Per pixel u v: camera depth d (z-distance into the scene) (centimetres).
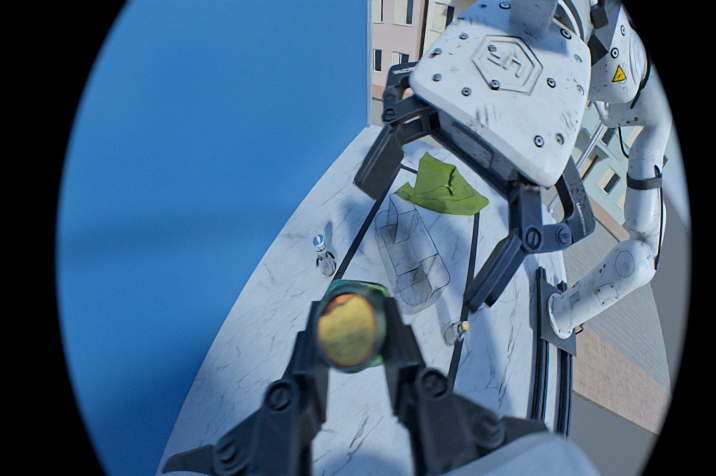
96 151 8.2
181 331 30.8
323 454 32.1
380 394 38.7
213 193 32.6
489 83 7.0
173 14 11.0
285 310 47.2
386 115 11.5
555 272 53.0
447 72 8.1
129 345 17.8
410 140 13.0
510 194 9.4
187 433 28.6
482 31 7.1
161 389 25.3
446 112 8.5
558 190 7.8
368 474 30.5
